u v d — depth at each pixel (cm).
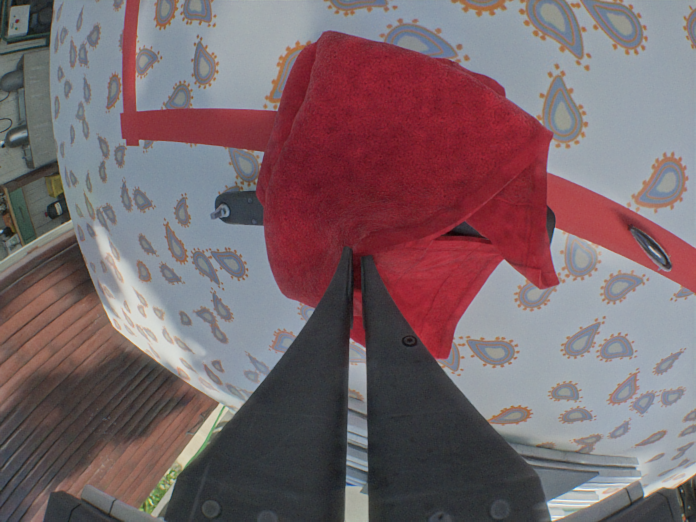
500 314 21.5
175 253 32.8
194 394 104.2
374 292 10.3
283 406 6.3
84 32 20.2
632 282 15.7
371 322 9.0
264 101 19.5
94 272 50.8
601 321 18.2
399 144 15.7
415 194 15.4
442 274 20.2
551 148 14.5
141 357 81.0
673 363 16.2
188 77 20.2
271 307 30.7
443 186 15.1
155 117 23.5
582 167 14.1
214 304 34.7
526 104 13.8
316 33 15.7
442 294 21.9
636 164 12.2
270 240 19.3
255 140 21.4
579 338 19.7
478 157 14.7
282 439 5.5
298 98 16.9
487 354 23.9
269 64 17.8
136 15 17.7
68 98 27.4
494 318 21.9
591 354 19.9
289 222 18.1
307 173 17.2
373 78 13.2
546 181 14.2
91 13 18.4
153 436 81.2
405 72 12.8
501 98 12.7
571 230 16.3
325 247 17.5
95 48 21.2
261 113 20.0
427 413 5.9
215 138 22.5
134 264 39.2
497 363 24.0
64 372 52.4
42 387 44.5
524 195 14.3
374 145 15.8
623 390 20.0
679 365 15.9
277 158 18.6
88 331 62.0
